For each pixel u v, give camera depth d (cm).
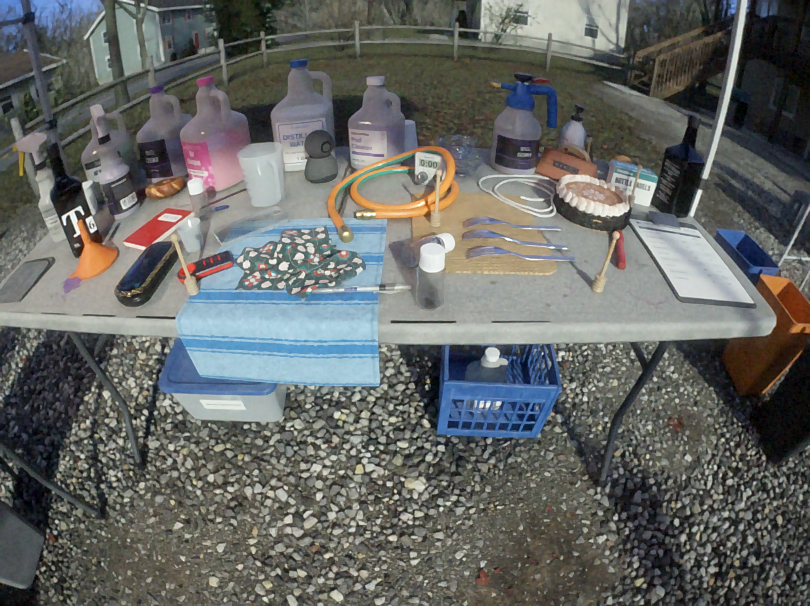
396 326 54.3
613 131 433.1
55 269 66.1
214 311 55.2
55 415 115.9
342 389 137.0
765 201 311.8
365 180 88.0
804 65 488.0
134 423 119.9
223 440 118.7
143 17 1722.9
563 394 133.9
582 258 66.9
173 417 123.0
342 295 58.2
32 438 106.5
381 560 91.8
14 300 57.1
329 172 87.9
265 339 55.0
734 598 66.3
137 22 1723.3
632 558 85.7
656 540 89.6
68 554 76.2
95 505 92.3
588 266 65.0
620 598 77.0
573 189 79.5
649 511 97.2
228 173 87.4
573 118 91.7
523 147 88.6
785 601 58.8
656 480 104.2
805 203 229.5
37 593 62.0
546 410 108.7
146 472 105.7
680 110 714.6
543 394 104.0
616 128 447.6
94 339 152.1
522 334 54.5
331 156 88.1
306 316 54.7
